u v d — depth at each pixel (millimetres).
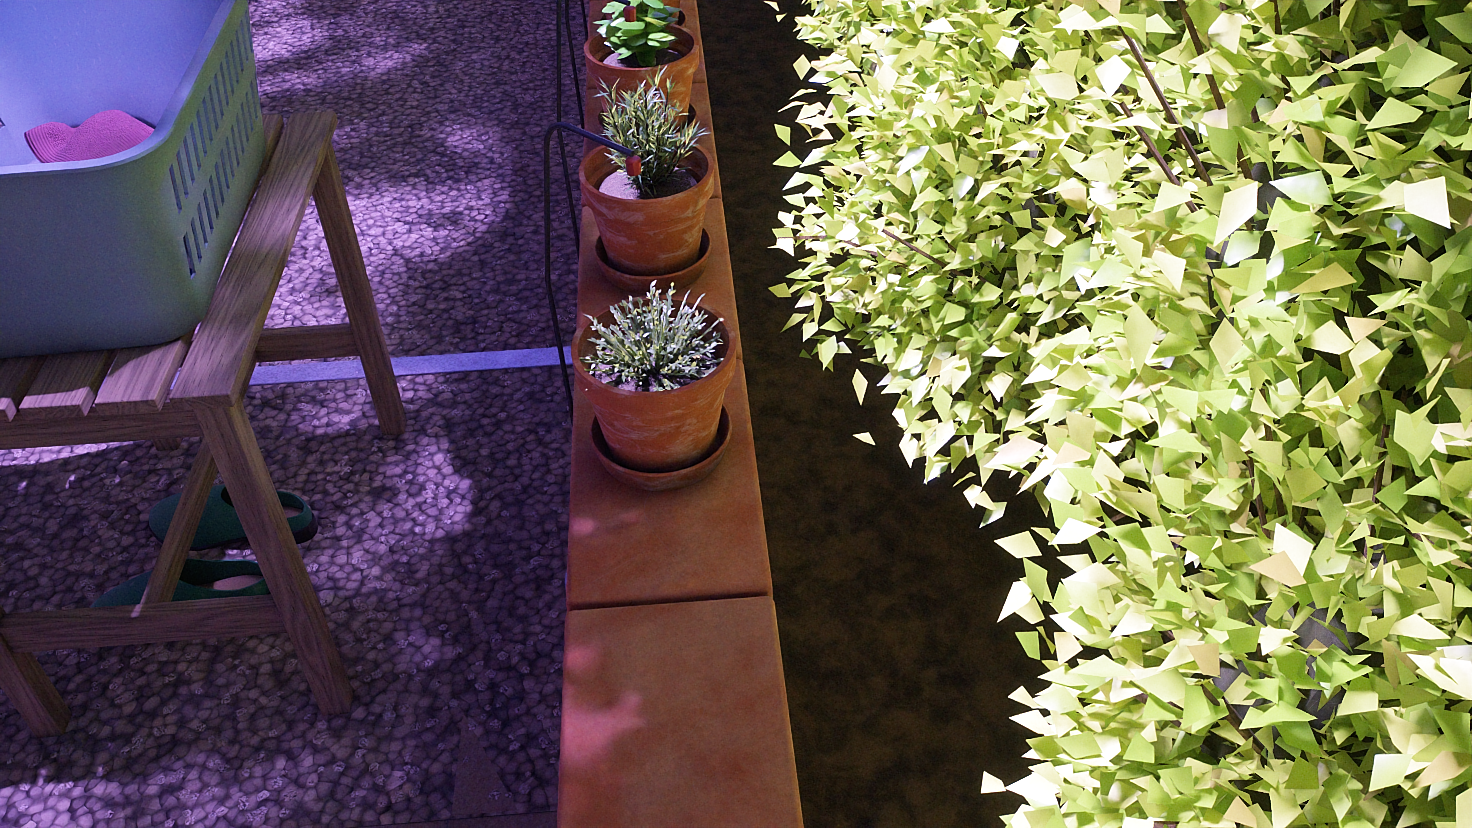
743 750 924
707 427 1114
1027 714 935
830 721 1526
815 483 1849
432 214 2469
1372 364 714
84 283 1173
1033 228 1387
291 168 1520
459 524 1804
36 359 1242
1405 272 655
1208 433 790
